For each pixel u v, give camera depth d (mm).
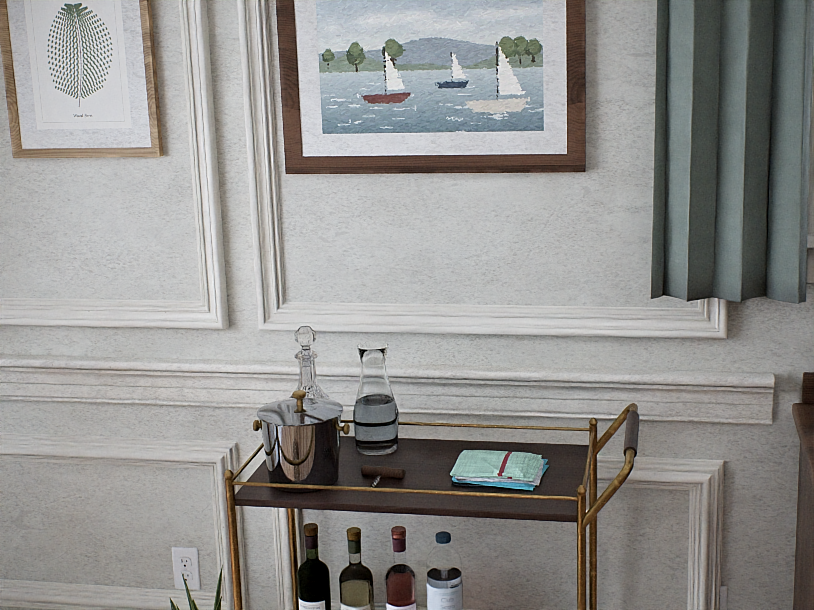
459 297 2895
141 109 2929
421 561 3073
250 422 3077
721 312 2755
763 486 2856
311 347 2998
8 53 2958
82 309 3077
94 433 3172
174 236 3002
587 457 2659
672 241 2695
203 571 3203
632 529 2944
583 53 2689
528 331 2851
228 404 3065
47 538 3273
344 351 2984
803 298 2636
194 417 3105
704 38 2559
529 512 2485
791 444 2820
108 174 2999
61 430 3189
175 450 3117
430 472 2711
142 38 2884
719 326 2769
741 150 2589
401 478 2683
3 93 3004
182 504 3169
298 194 2915
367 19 2773
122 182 2996
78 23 2909
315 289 2962
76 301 3085
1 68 2990
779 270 2641
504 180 2810
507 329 2862
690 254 2653
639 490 2918
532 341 2885
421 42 2761
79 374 3123
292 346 3008
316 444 2594
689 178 2618
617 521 2947
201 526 3173
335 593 3141
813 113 2622
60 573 3291
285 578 3127
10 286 3122
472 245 2860
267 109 2874
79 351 3126
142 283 3048
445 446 2863
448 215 2855
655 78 2693
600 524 2957
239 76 2877
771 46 2571
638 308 2815
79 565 3273
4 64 2962
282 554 3121
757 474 2852
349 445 2892
